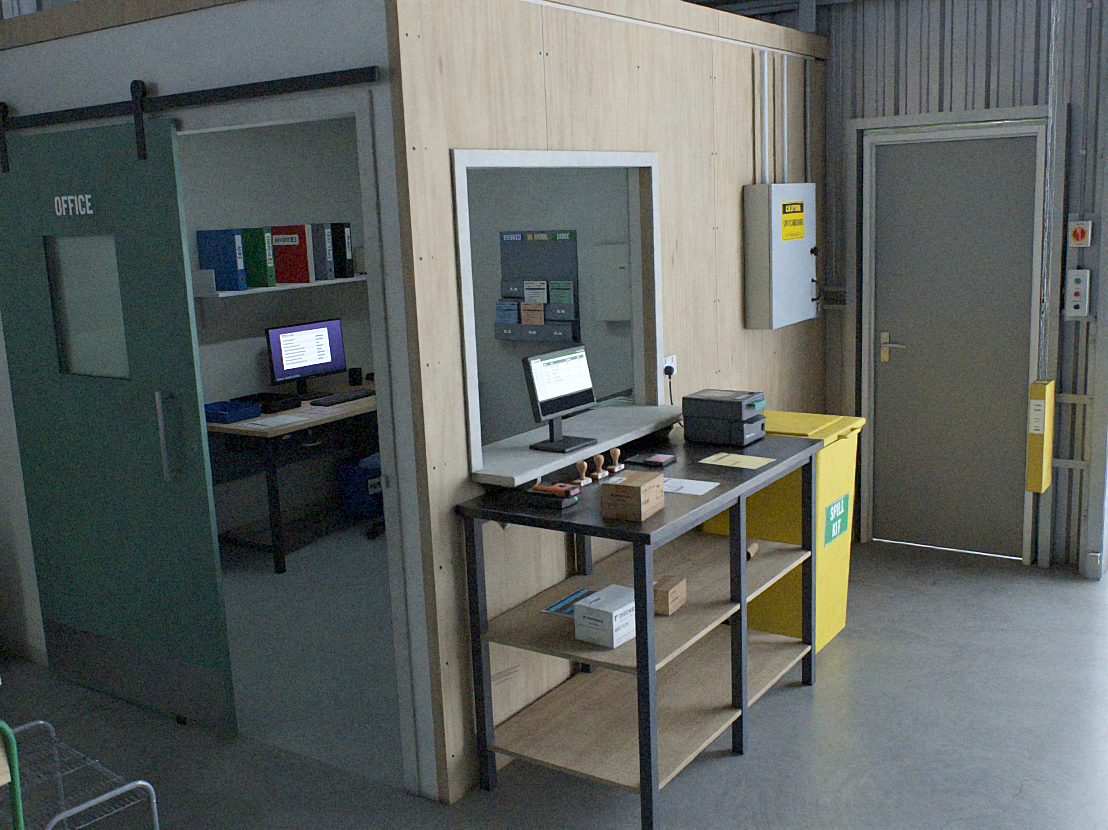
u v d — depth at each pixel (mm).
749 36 4731
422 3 3067
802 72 5277
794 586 4280
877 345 5596
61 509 4245
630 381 6297
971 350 5344
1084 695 3949
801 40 5191
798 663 4329
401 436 3256
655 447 3973
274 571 5706
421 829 3292
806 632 4099
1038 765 3492
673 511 3165
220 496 6173
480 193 6648
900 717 3852
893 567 5364
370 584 5448
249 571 5723
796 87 5230
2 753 2289
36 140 3919
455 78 3204
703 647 4121
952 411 5446
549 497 3248
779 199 4828
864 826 3204
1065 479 5232
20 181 4017
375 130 3106
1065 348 5131
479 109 3304
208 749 3839
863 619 4738
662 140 4218
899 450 5628
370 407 6065
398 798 3470
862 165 5522
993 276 5228
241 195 6149
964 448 5445
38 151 3924
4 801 3544
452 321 3269
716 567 3896
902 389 5565
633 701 3706
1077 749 3578
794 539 4236
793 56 5177
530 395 3538
